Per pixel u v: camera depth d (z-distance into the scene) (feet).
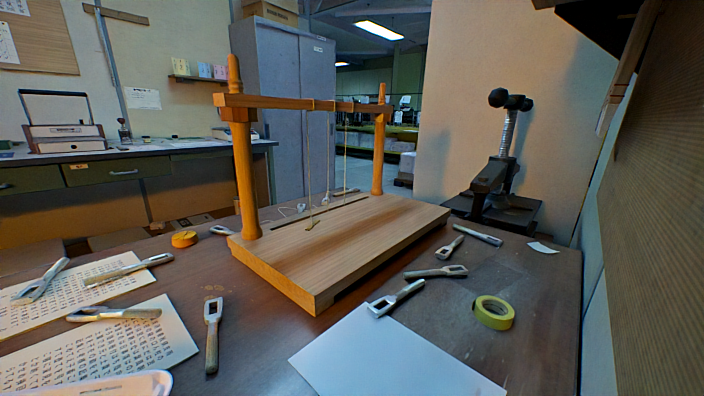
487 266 1.673
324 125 9.271
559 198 3.656
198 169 7.808
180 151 5.248
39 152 4.128
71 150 4.381
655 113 0.771
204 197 8.125
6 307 1.189
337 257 1.457
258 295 1.341
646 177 0.664
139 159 4.885
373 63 31.080
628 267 0.590
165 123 6.934
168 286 1.384
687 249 0.361
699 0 0.666
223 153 6.045
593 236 1.760
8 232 5.350
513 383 0.937
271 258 1.425
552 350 1.077
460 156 4.408
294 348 1.047
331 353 1.028
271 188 7.235
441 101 4.403
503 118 3.874
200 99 7.421
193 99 7.291
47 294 1.279
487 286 1.474
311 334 1.116
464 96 4.153
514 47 3.594
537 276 1.584
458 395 0.888
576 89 3.285
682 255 0.370
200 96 7.403
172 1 6.461
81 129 4.861
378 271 1.581
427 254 1.794
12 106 5.028
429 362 1.004
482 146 4.150
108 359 0.963
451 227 2.246
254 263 1.474
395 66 24.373
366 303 1.306
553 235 3.803
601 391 0.739
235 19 7.619
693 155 0.432
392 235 1.746
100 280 1.352
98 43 5.688
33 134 4.446
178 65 6.658
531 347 1.088
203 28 7.079
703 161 0.392
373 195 2.592
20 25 4.851
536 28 3.399
